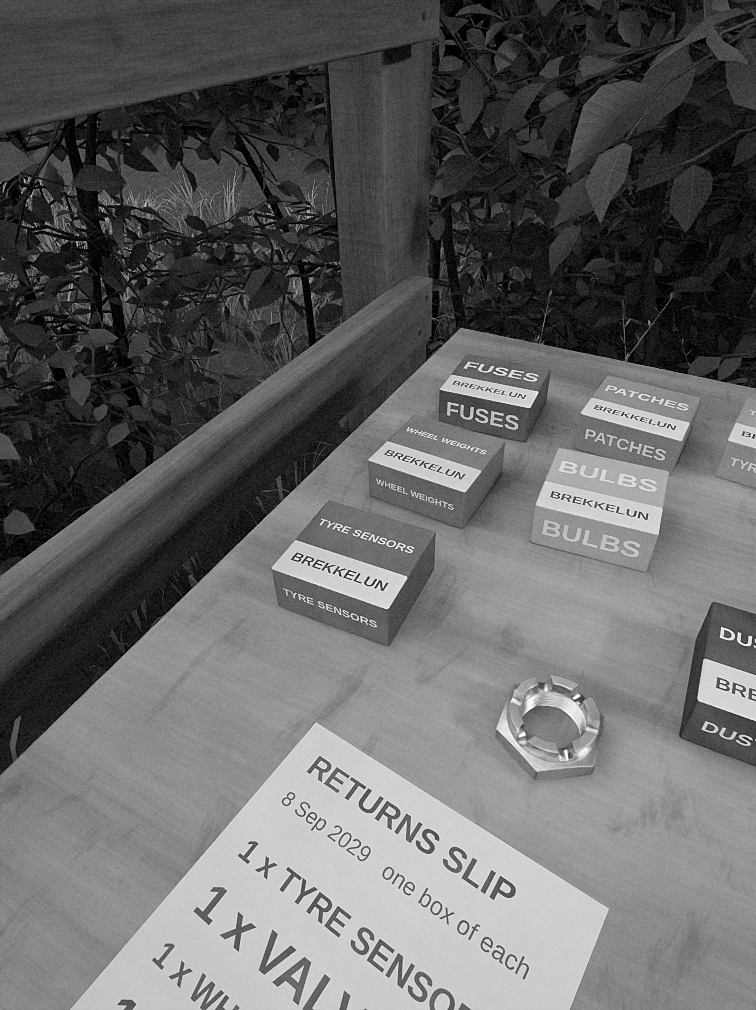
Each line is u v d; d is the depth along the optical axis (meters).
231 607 0.385
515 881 0.267
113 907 0.262
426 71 0.794
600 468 0.428
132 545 0.531
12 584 0.464
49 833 0.286
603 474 0.423
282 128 5.069
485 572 0.402
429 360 0.616
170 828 0.286
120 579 0.530
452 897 0.262
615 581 0.394
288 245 1.328
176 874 0.272
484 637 0.364
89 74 0.384
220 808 0.293
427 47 0.780
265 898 0.264
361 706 0.332
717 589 0.387
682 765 0.303
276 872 0.271
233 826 0.286
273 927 0.256
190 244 1.231
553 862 0.272
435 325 2.287
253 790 0.299
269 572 0.406
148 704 0.335
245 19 0.475
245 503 0.656
